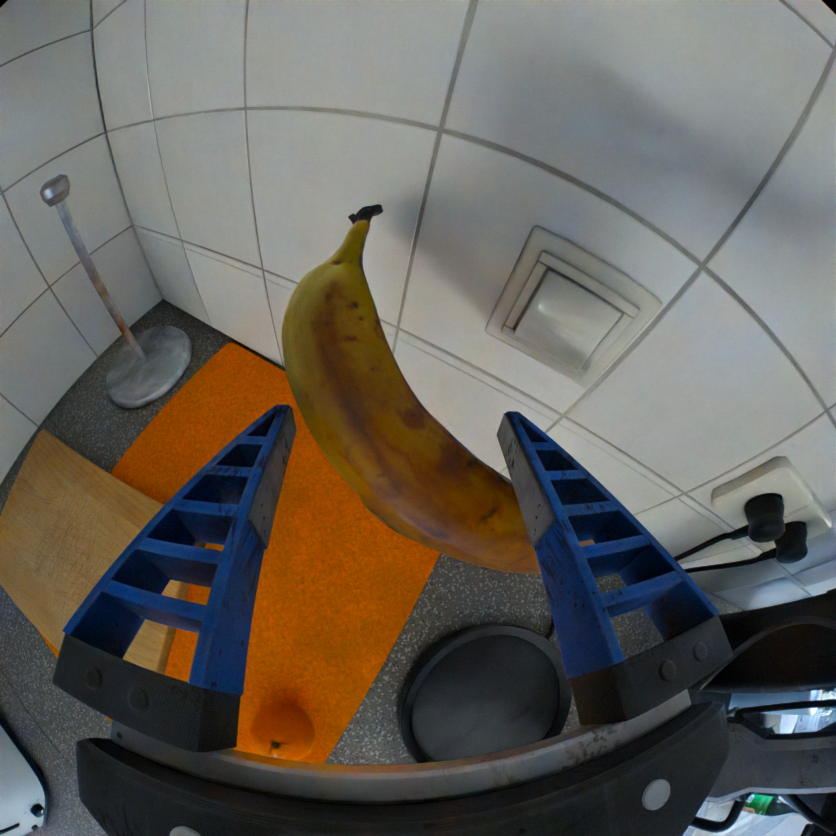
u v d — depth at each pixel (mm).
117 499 237
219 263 275
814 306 70
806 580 180
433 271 189
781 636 133
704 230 91
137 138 161
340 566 282
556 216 128
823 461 107
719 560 256
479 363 233
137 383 317
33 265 168
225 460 76
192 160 175
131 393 309
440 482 89
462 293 193
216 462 73
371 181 154
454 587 292
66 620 155
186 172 187
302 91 114
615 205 109
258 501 68
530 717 216
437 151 127
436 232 166
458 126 111
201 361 367
